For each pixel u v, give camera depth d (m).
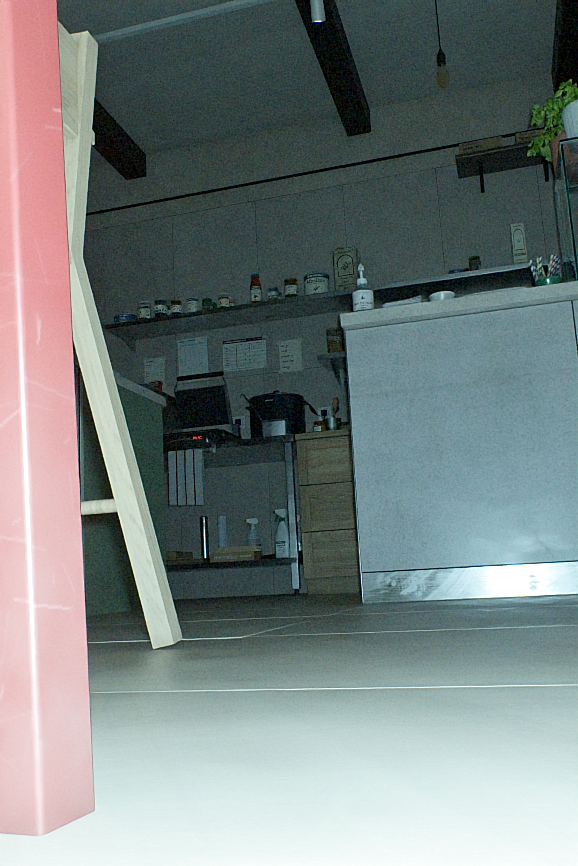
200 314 5.087
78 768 0.304
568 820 0.270
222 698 0.598
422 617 1.542
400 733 0.432
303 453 4.381
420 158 5.172
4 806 0.288
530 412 2.396
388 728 0.448
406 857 0.243
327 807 0.300
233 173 5.522
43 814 0.284
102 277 5.676
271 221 5.389
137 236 5.651
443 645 0.933
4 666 0.292
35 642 0.290
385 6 4.370
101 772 0.377
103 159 5.769
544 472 2.359
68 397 0.323
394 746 0.400
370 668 0.741
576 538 2.307
